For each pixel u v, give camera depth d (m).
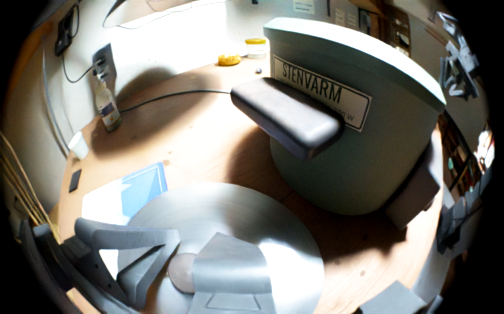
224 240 0.068
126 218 0.136
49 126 0.194
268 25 0.087
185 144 0.216
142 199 0.154
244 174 0.176
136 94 0.391
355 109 0.065
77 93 0.262
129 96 0.394
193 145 0.213
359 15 0.644
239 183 0.168
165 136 0.232
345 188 0.098
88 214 0.130
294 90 0.081
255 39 0.440
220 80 0.362
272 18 0.486
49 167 0.232
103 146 0.235
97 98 0.210
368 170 0.080
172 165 0.191
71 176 0.182
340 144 0.083
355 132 0.072
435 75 0.370
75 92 0.253
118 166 0.195
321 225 0.128
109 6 0.155
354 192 0.096
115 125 0.265
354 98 0.062
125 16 0.161
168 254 0.085
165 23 0.331
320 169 0.105
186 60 0.450
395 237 0.093
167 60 0.415
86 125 0.329
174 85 0.380
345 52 0.050
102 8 0.138
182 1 0.238
